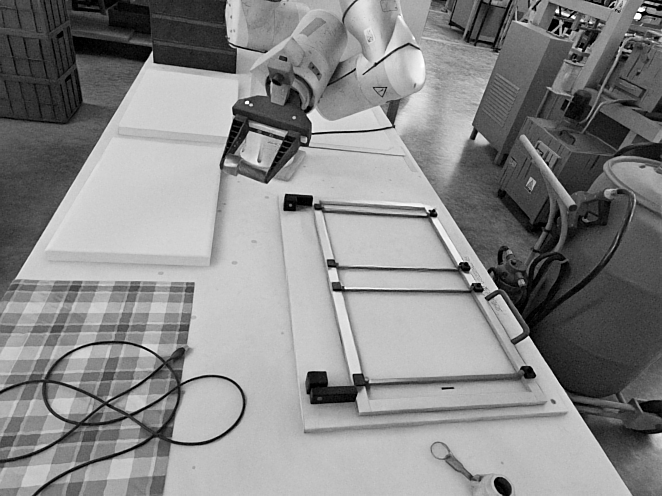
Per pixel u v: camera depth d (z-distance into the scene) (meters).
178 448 0.598
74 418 0.603
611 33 2.784
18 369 0.644
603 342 1.518
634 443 1.678
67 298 0.765
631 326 1.449
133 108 1.374
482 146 3.951
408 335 0.831
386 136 1.633
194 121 1.381
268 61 0.705
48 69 2.627
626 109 2.679
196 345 0.738
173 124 1.336
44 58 2.587
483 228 2.775
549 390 0.788
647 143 1.518
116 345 0.707
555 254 1.502
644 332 1.450
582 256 1.498
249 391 0.687
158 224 0.938
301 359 0.741
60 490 0.532
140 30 4.145
